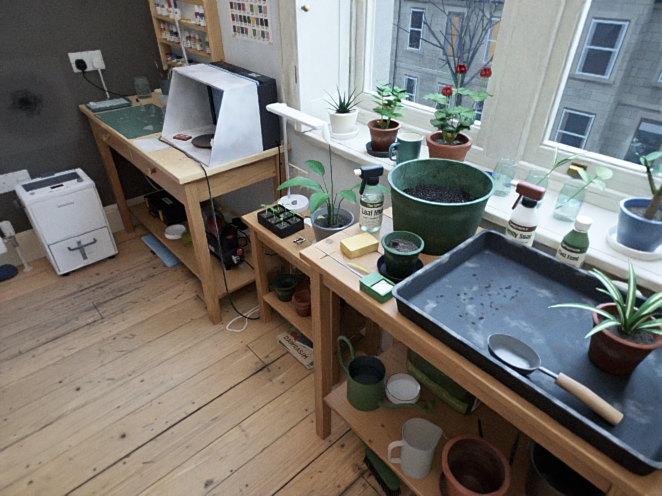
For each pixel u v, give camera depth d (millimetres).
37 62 2116
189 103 1929
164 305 2154
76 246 2292
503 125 1355
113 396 1729
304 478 1464
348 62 1718
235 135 1681
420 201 1031
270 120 1758
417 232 1101
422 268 997
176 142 1852
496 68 1326
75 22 2148
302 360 1829
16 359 1885
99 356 1894
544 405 743
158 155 1759
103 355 1898
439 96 1315
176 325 2042
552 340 888
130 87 2423
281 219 1604
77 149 2380
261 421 1635
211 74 1746
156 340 1966
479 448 1175
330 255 1107
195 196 1683
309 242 1609
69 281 2307
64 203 2166
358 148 1593
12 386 1773
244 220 1748
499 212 1214
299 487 1441
